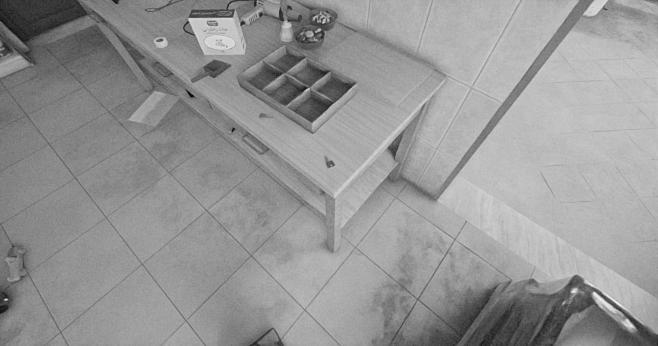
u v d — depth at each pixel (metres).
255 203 1.613
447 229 1.549
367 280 1.395
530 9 0.750
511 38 0.826
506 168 1.779
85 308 1.304
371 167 1.504
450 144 1.274
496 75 0.927
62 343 1.228
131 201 1.605
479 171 1.762
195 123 1.935
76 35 2.464
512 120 2.007
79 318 1.281
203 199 1.620
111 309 1.304
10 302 1.311
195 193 1.640
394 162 1.525
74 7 2.538
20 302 1.312
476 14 0.845
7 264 1.404
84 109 1.986
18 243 1.462
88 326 1.265
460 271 1.427
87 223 1.528
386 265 1.436
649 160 1.835
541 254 1.482
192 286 1.364
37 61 2.262
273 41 1.149
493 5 0.800
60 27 2.526
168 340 1.241
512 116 2.028
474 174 1.749
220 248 1.468
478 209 1.619
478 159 1.813
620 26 2.711
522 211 1.617
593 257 1.479
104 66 2.244
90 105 2.009
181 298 1.334
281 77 0.967
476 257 1.467
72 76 2.173
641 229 1.570
